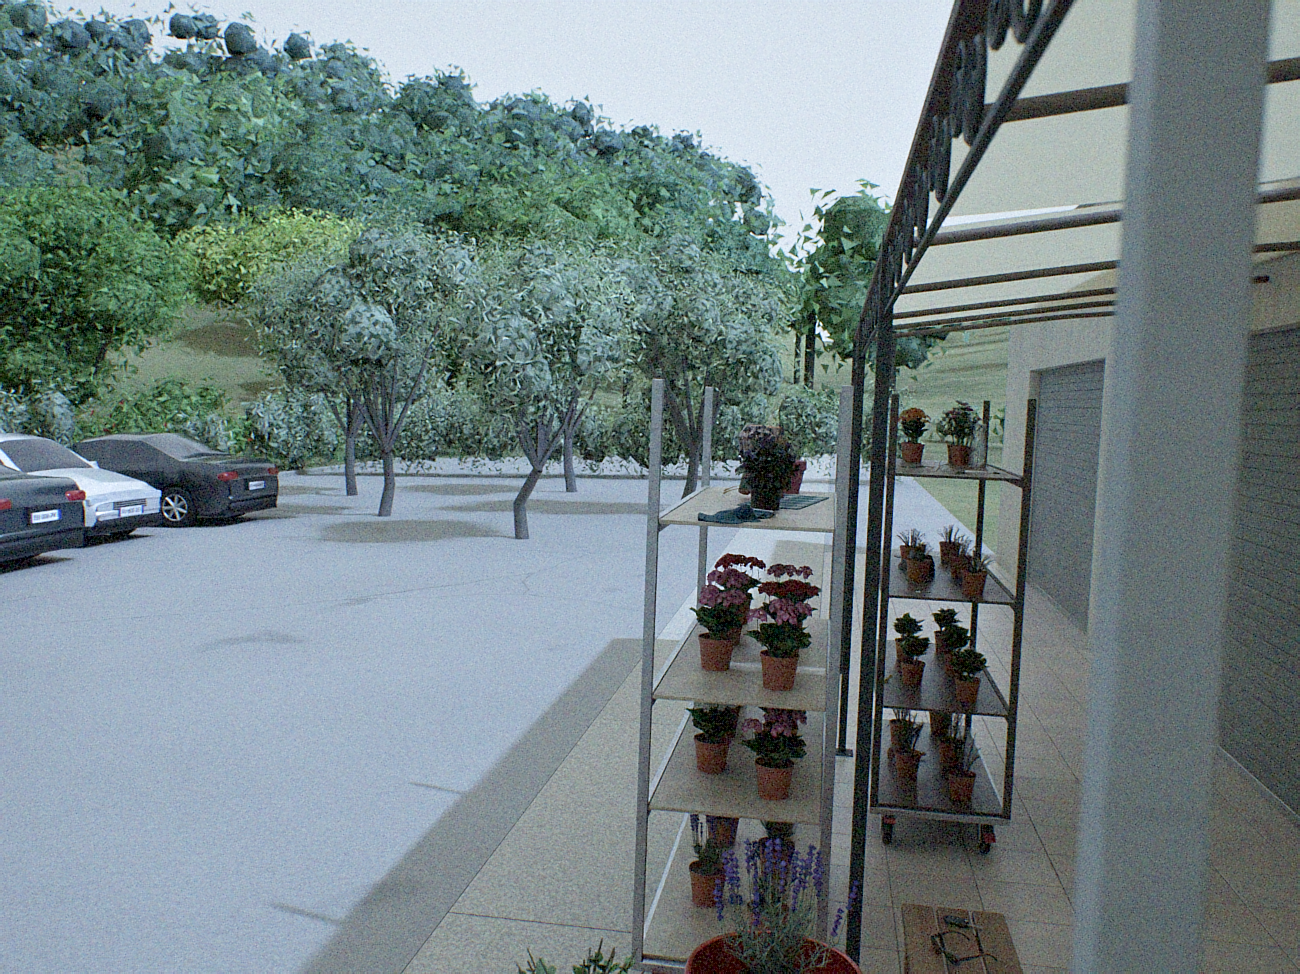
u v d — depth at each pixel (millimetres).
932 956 2964
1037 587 11614
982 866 4551
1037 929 4013
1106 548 450
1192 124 412
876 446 3128
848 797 5296
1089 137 2196
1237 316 414
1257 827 5102
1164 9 411
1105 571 450
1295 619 5241
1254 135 409
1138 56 437
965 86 1239
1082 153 2348
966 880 4409
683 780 3497
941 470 4871
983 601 4527
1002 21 980
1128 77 1767
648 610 3226
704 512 3457
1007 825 4569
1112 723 431
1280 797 5312
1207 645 423
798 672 3578
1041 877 4464
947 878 4421
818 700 3247
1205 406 417
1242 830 5058
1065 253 4087
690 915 3586
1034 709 6993
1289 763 5230
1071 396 10425
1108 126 2109
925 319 6816
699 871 3699
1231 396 416
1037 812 5190
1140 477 423
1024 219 3145
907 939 3055
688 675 3486
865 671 3176
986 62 1121
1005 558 13108
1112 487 445
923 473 4593
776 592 3723
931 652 5657
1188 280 415
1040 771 5786
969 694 4698
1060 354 10475
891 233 2886
